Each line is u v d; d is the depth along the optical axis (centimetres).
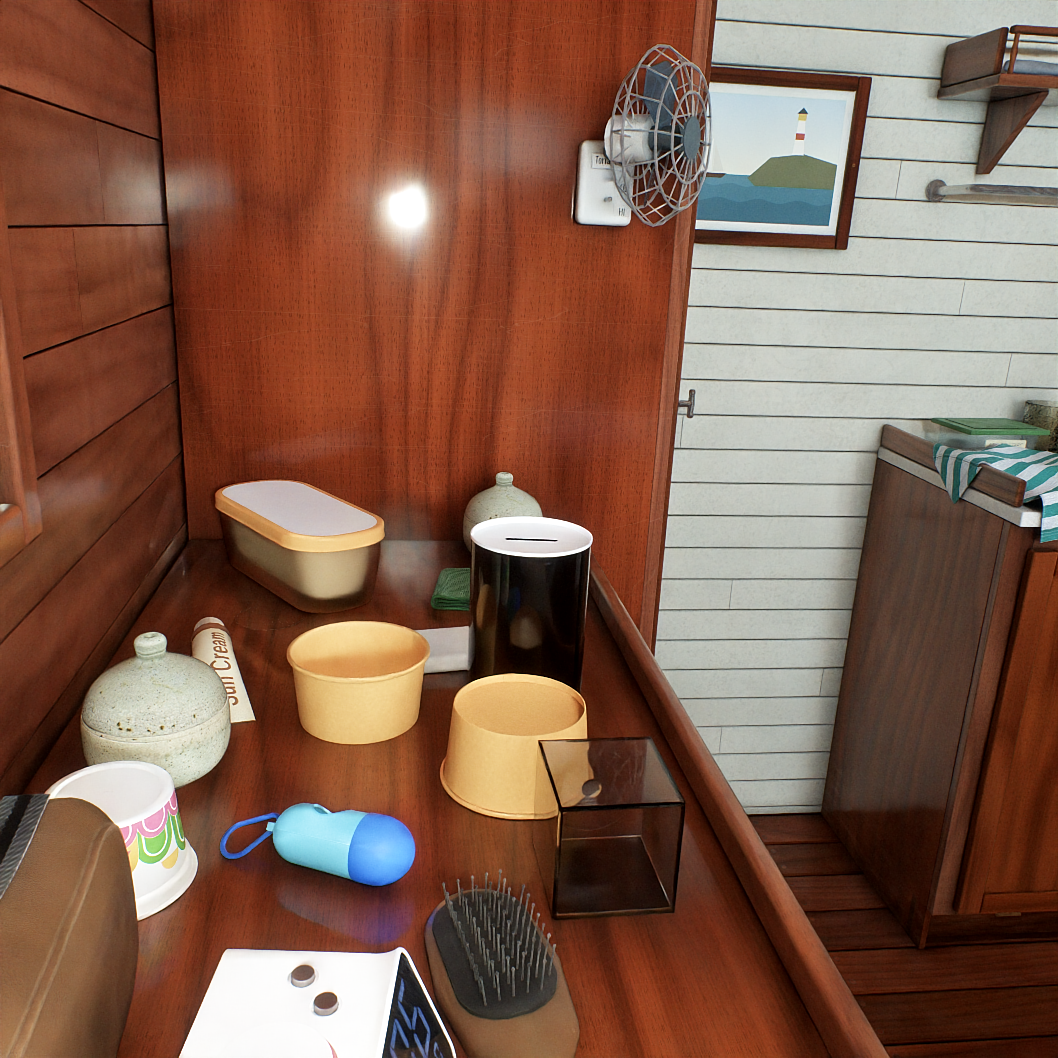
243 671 87.3
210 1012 40.0
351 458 121.5
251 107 108.1
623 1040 49.6
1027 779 170.4
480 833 65.7
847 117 177.5
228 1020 39.6
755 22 172.3
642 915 58.7
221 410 117.7
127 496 95.1
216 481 120.2
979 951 184.2
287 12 105.8
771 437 195.6
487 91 110.7
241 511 104.6
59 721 76.6
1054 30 159.8
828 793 221.0
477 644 79.7
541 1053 46.3
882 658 196.8
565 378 121.9
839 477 200.2
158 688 66.1
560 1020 48.3
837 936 185.9
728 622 207.2
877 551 199.0
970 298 192.1
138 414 99.1
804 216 181.9
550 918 58.0
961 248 188.8
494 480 124.8
